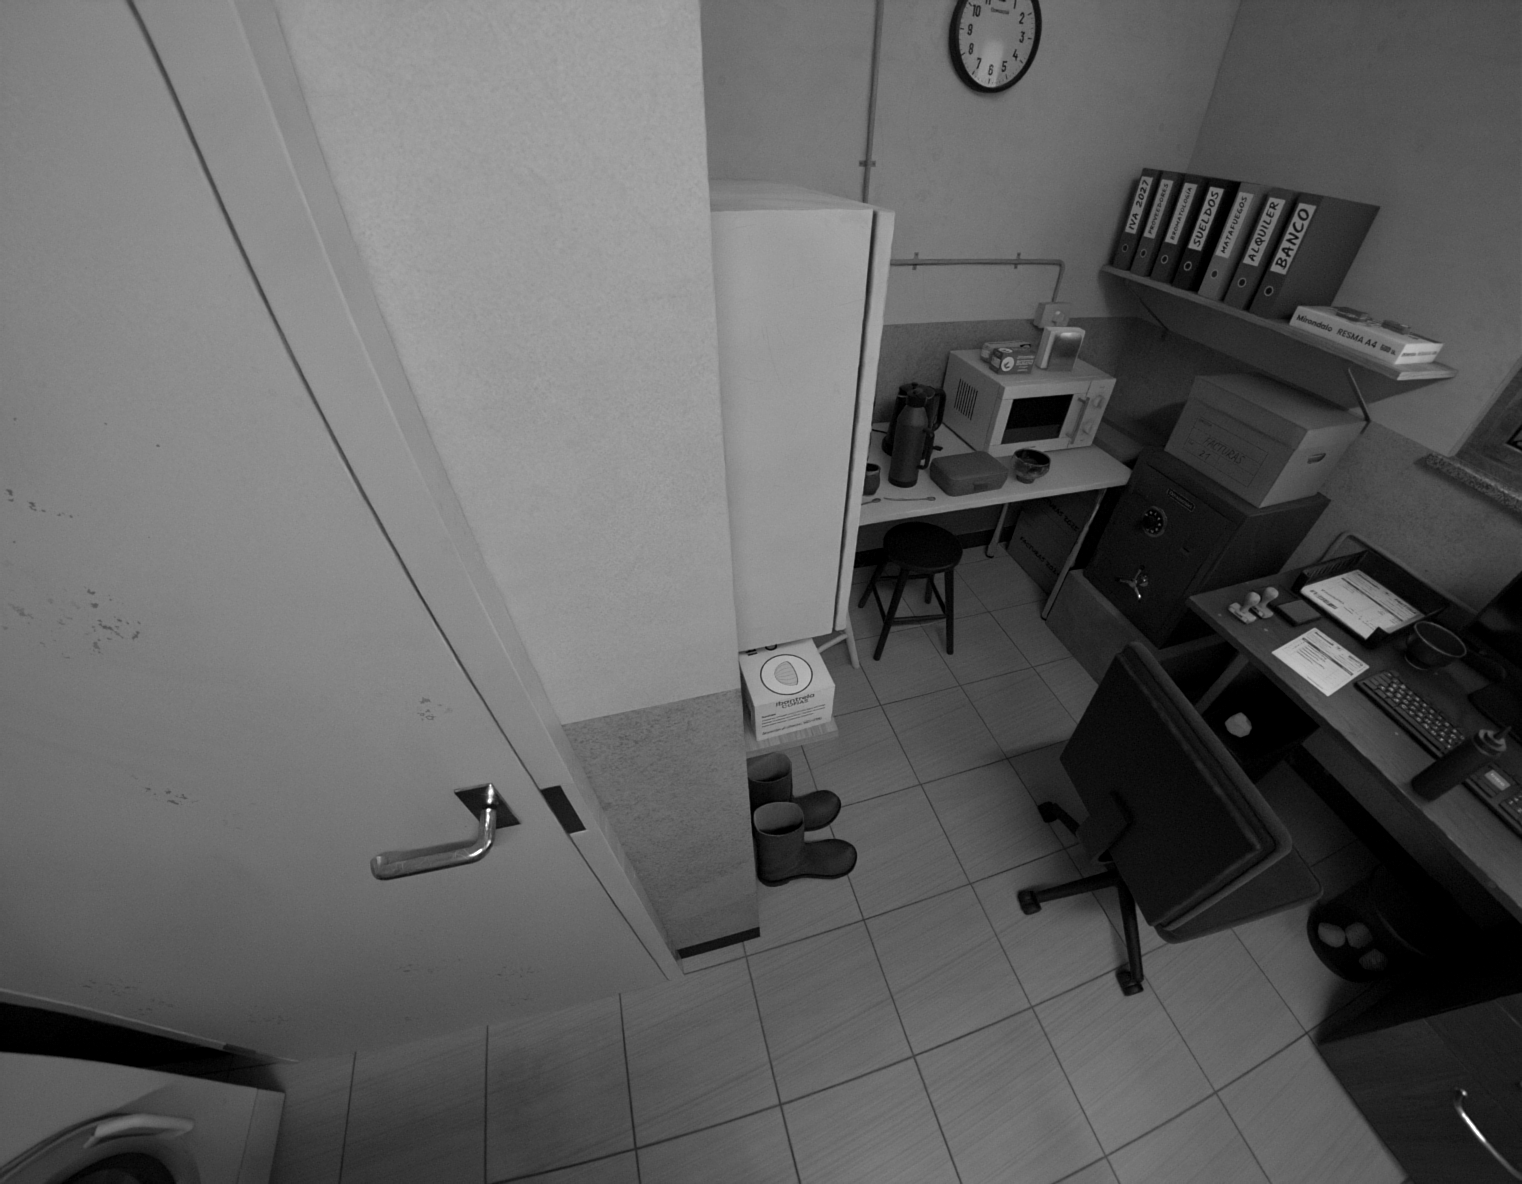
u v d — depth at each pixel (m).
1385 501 1.374
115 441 0.267
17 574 0.290
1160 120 1.589
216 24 0.182
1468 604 1.214
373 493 0.336
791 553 0.585
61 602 0.311
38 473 0.262
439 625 0.418
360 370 0.289
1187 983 1.278
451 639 0.429
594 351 0.362
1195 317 1.828
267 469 0.307
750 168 1.418
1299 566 1.644
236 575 0.342
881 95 1.378
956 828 1.619
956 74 1.384
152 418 0.268
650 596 0.518
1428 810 0.880
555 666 0.543
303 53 0.223
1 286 0.208
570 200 0.302
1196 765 0.821
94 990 0.660
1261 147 1.473
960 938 1.385
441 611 0.409
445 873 0.671
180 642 0.359
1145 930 1.384
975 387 1.806
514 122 0.270
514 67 0.254
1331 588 1.362
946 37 1.320
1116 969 1.315
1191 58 1.480
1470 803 0.884
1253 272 1.366
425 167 0.271
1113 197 1.726
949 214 1.636
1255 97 1.445
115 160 0.198
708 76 1.256
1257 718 1.491
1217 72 1.523
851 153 1.456
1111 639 1.936
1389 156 1.178
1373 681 1.102
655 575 0.504
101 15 0.170
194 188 0.215
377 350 0.298
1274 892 1.032
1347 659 1.175
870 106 1.382
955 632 2.251
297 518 0.332
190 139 0.204
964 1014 1.250
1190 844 0.847
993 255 1.759
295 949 0.712
